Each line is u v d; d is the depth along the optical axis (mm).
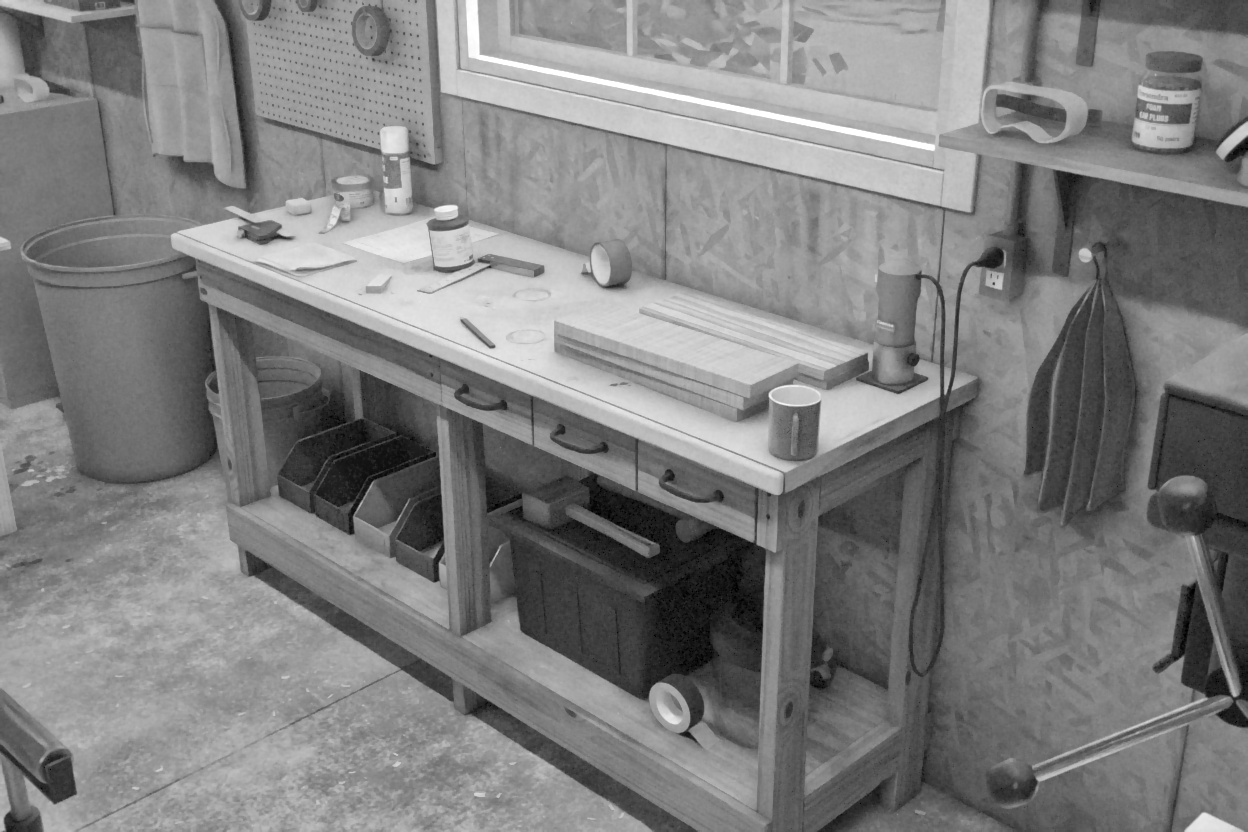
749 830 2683
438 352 2867
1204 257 2318
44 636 3603
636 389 2635
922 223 2669
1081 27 2349
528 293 3097
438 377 2962
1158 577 2537
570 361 2756
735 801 2710
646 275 3197
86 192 4799
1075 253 2472
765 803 2660
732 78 3001
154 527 4100
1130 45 2304
